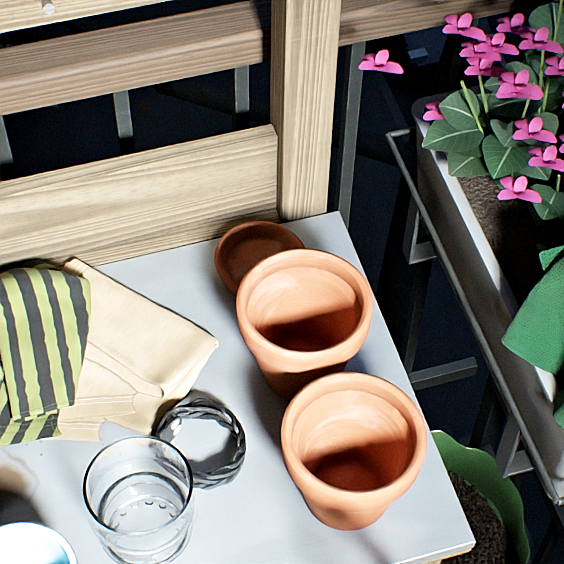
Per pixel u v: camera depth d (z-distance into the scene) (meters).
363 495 0.919
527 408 1.077
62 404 1.055
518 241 1.100
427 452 1.054
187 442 1.056
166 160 1.101
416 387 1.717
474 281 1.129
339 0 0.982
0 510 1.018
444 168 1.120
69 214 1.119
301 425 0.978
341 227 1.188
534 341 0.991
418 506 1.026
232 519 1.017
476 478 1.729
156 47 1.081
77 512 1.018
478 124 1.068
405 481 0.927
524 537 1.607
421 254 1.252
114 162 1.098
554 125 1.037
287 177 1.140
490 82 1.091
